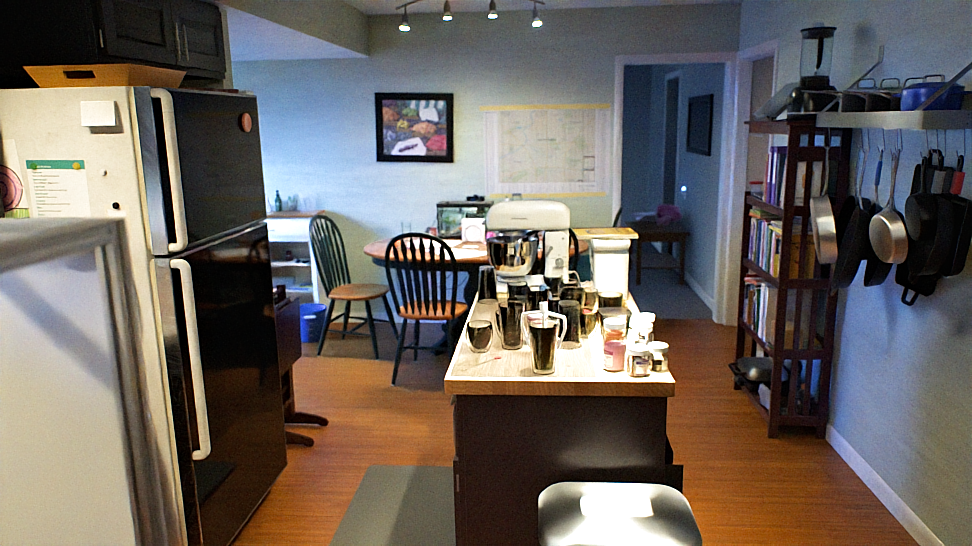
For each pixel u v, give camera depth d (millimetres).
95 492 1093
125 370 1011
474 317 2619
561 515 1804
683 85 7337
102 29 2201
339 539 2814
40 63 2213
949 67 2546
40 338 1046
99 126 2147
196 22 2801
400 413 4064
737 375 4152
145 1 2426
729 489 3165
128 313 1013
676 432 3747
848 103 2955
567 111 5457
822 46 3226
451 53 5436
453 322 5130
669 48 5301
